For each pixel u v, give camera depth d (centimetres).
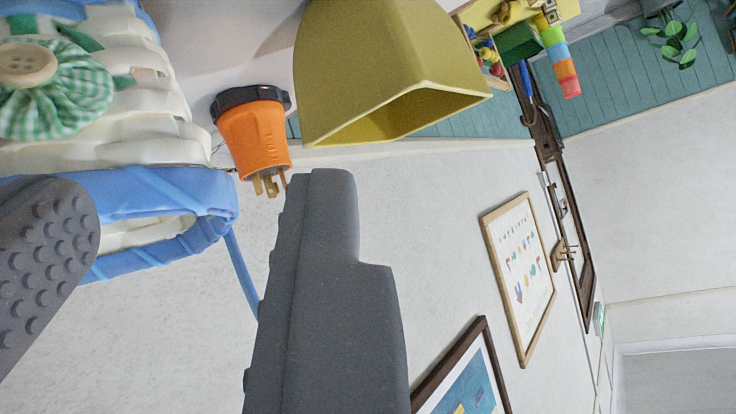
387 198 74.8
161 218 22.3
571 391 154.1
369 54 16.5
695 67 240.8
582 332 196.9
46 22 10.9
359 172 69.7
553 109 311.5
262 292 46.8
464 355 81.8
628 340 304.9
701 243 259.4
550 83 308.3
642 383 254.0
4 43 8.7
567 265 196.8
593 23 275.9
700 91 241.6
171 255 22.1
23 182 5.2
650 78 260.4
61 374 27.5
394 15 15.5
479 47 142.0
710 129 243.2
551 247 180.6
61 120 9.3
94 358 29.9
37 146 9.0
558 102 307.7
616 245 300.3
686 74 245.2
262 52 24.6
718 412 198.8
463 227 100.0
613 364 282.1
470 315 90.6
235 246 17.2
